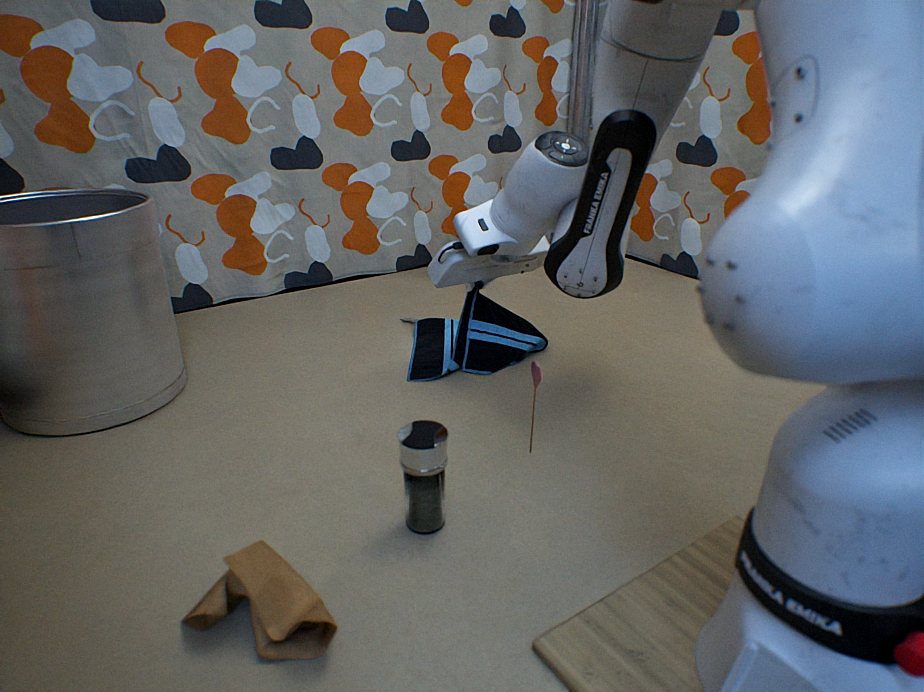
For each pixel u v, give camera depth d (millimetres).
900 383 372
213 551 619
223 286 1282
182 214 1174
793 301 285
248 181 1221
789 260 286
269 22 1157
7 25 944
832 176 299
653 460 772
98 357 788
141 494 701
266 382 957
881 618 369
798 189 303
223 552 618
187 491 708
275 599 527
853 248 279
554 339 1119
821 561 375
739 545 448
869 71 315
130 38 1031
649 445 803
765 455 783
